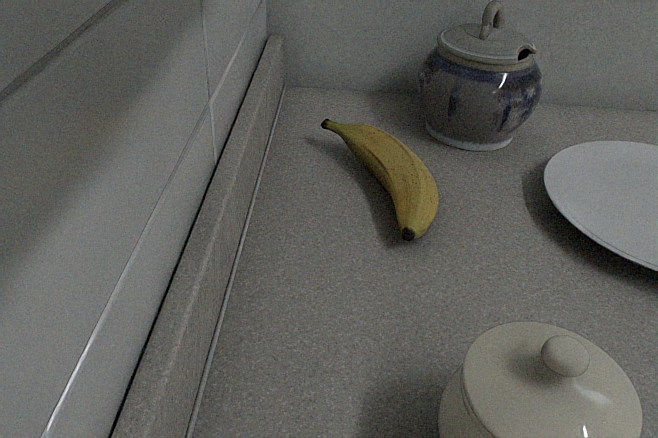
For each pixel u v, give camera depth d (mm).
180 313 284
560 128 595
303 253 416
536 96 517
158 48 267
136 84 242
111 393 237
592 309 382
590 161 519
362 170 511
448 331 362
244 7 475
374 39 612
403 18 597
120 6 220
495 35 510
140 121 250
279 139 550
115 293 237
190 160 339
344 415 310
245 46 493
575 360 228
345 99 627
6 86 149
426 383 329
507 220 460
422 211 417
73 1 181
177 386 271
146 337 278
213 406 310
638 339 362
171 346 267
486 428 233
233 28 436
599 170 512
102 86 208
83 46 191
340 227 443
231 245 388
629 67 614
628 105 641
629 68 615
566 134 584
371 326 362
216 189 373
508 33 517
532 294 392
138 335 266
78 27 187
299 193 478
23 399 167
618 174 511
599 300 390
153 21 258
